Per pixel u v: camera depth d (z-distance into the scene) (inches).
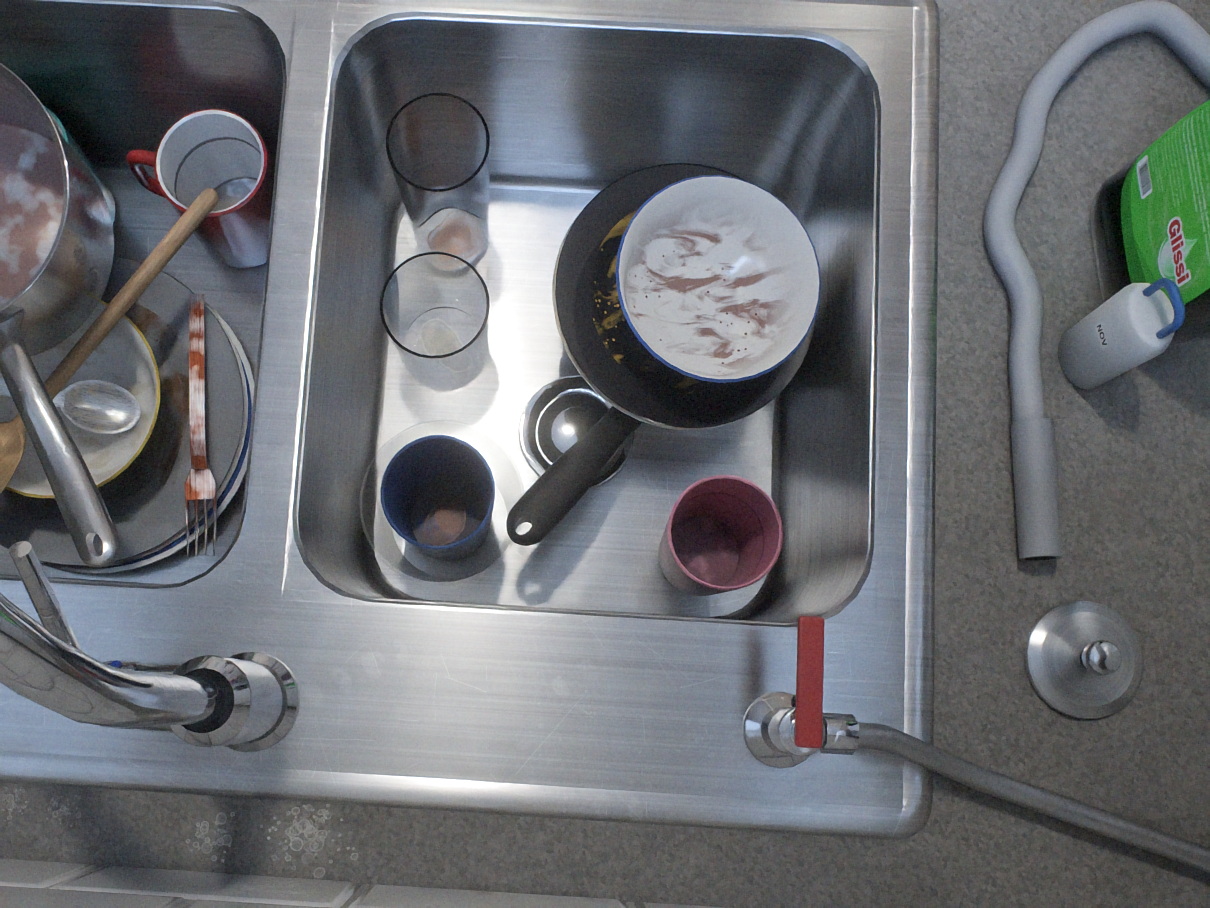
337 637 24.06
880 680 23.77
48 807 23.75
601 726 23.72
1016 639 23.94
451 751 23.70
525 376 32.22
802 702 21.22
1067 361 24.36
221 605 24.19
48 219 29.04
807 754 21.66
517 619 24.06
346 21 26.03
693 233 28.70
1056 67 24.97
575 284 28.49
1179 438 24.49
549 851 23.48
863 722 23.66
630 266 28.07
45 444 24.73
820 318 28.79
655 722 23.72
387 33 26.50
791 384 31.08
